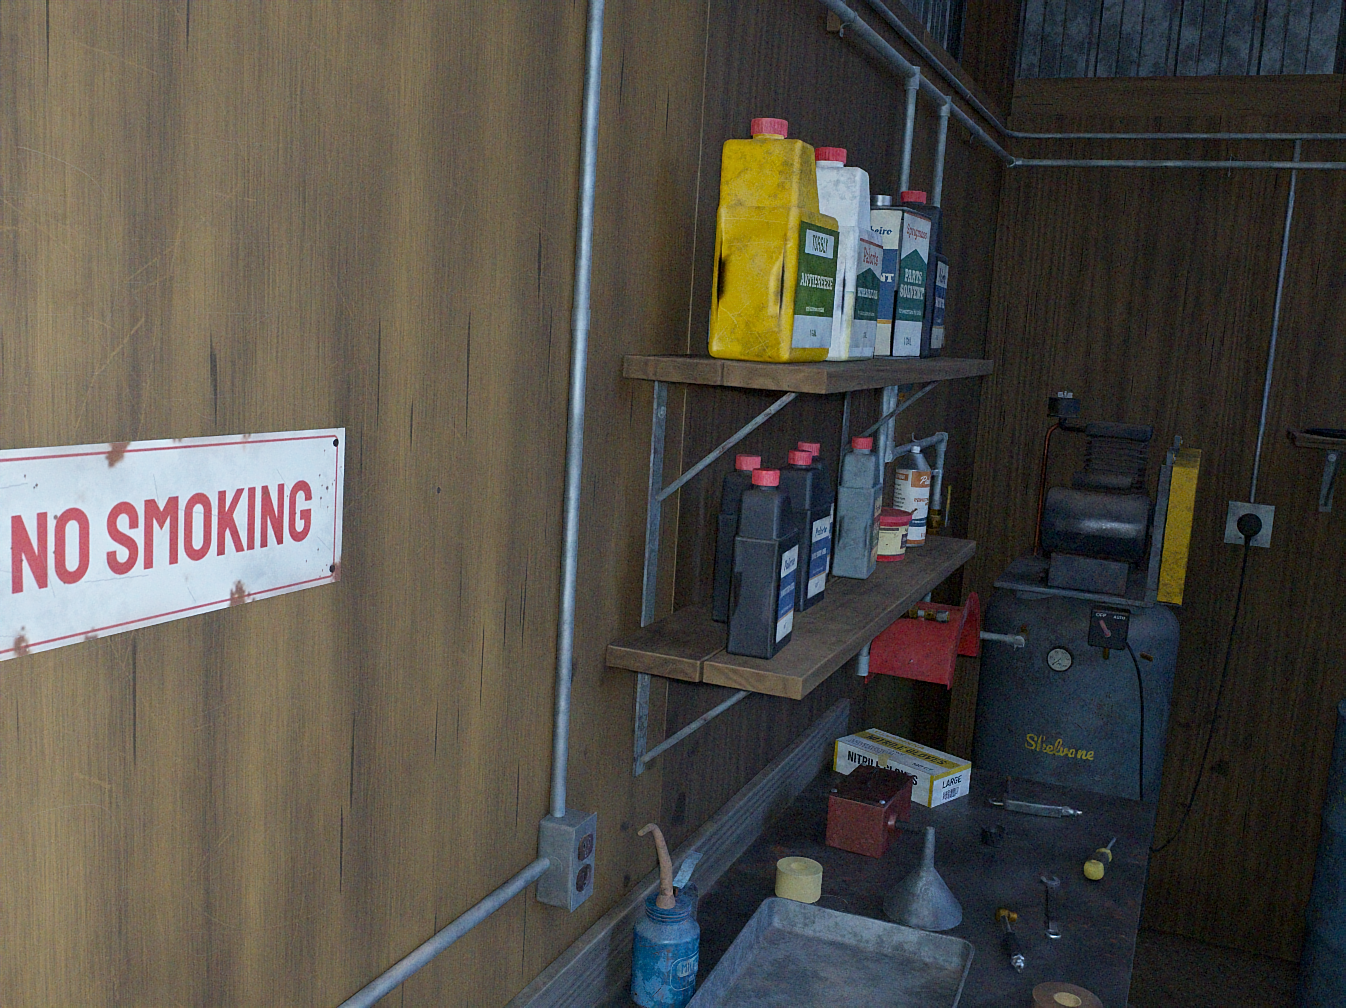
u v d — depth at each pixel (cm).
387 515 111.3
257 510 95.3
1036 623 325.0
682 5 155.5
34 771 79.6
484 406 124.1
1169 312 361.3
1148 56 372.8
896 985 170.5
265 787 100.4
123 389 82.7
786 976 171.2
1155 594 304.3
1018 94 385.4
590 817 146.5
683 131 160.2
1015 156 373.5
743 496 151.1
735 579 152.4
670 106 155.7
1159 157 357.5
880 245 185.0
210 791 94.6
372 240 104.9
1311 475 351.1
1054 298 373.8
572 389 138.7
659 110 153.0
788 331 150.6
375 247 105.4
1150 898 382.7
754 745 217.4
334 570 104.5
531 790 142.8
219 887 96.8
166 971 92.5
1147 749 326.2
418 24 107.1
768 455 206.2
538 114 127.0
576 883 145.1
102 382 81.0
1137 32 373.2
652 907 160.9
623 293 149.7
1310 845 362.4
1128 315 365.9
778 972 172.2
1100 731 321.3
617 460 153.6
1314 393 348.4
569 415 139.3
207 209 87.6
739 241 151.2
